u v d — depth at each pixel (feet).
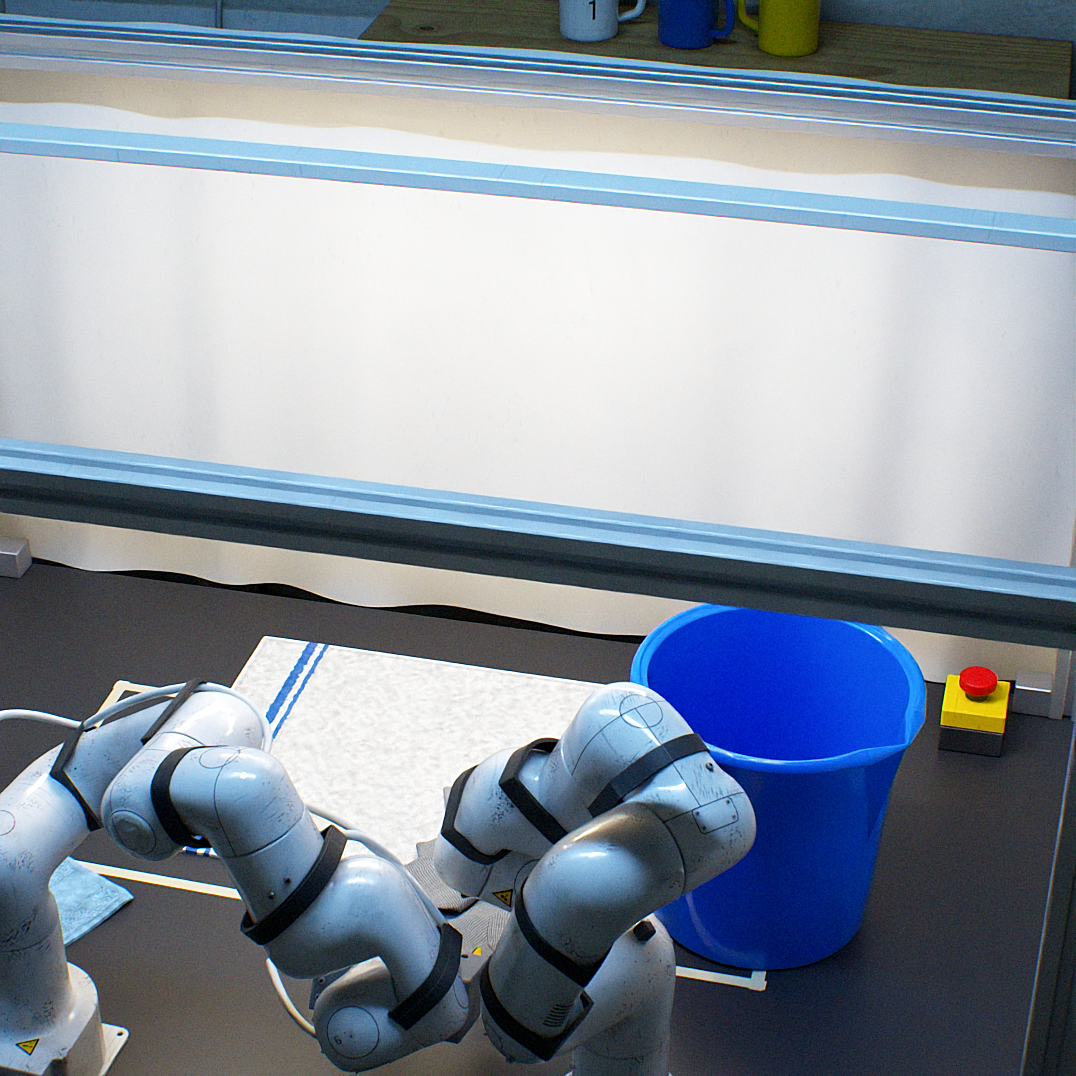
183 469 5.275
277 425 8.657
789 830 6.810
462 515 5.092
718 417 8.181
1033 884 7.500
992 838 7.704
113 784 5.941
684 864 5.374
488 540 5.071
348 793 7.914
